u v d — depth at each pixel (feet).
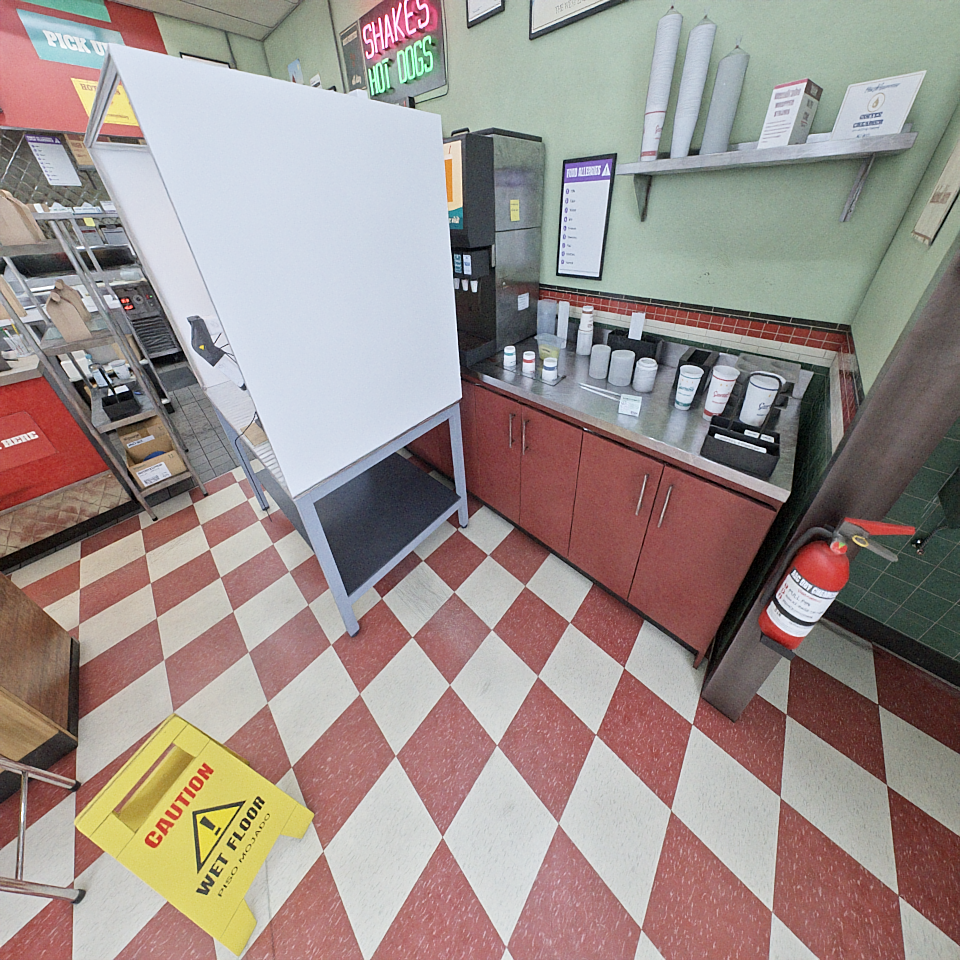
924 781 3.879
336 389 3.916
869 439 2.514
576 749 4.202
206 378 6.375
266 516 7.623
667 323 5.485
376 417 4.475
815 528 2.766
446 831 3.683
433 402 5.250
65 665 4.894
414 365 4.740
